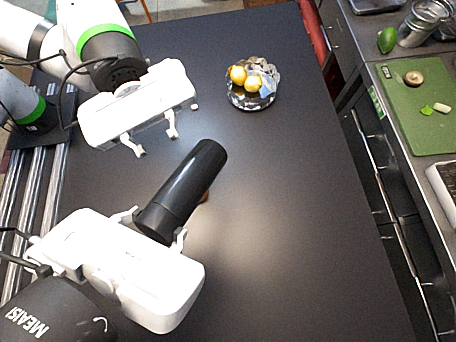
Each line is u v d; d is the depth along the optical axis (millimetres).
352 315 605
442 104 655
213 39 1021
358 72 856
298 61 935
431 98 686
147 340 622
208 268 676
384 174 777
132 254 257
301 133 813
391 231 774
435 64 730
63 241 256
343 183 735
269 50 970
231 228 713
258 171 774
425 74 719
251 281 654
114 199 780
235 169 784
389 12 846
